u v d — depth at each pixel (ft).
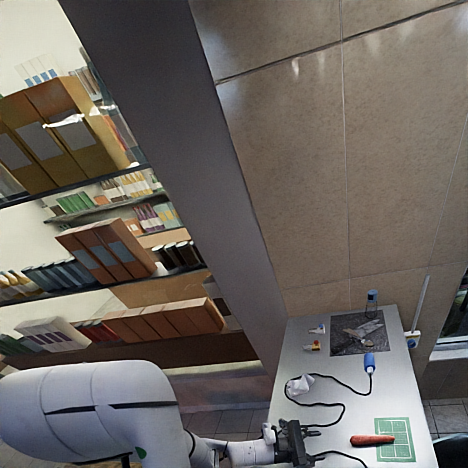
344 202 2.705
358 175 2.496
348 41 1.819
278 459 1.760
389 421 2.482
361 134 2.239
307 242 3.093
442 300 3.779
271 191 2.641
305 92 2.037
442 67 1.904
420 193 2.608
